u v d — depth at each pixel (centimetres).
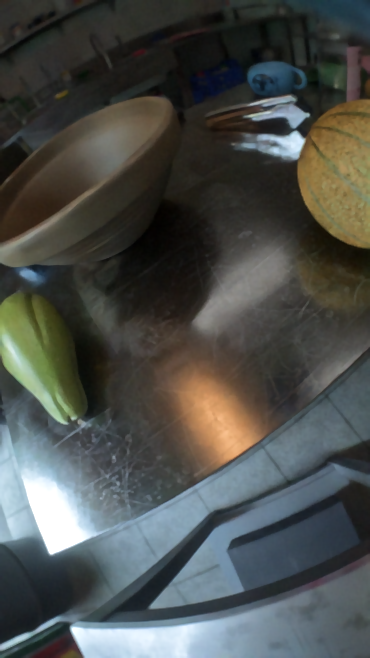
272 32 182.8
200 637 15.3
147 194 23.8
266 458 86.5
